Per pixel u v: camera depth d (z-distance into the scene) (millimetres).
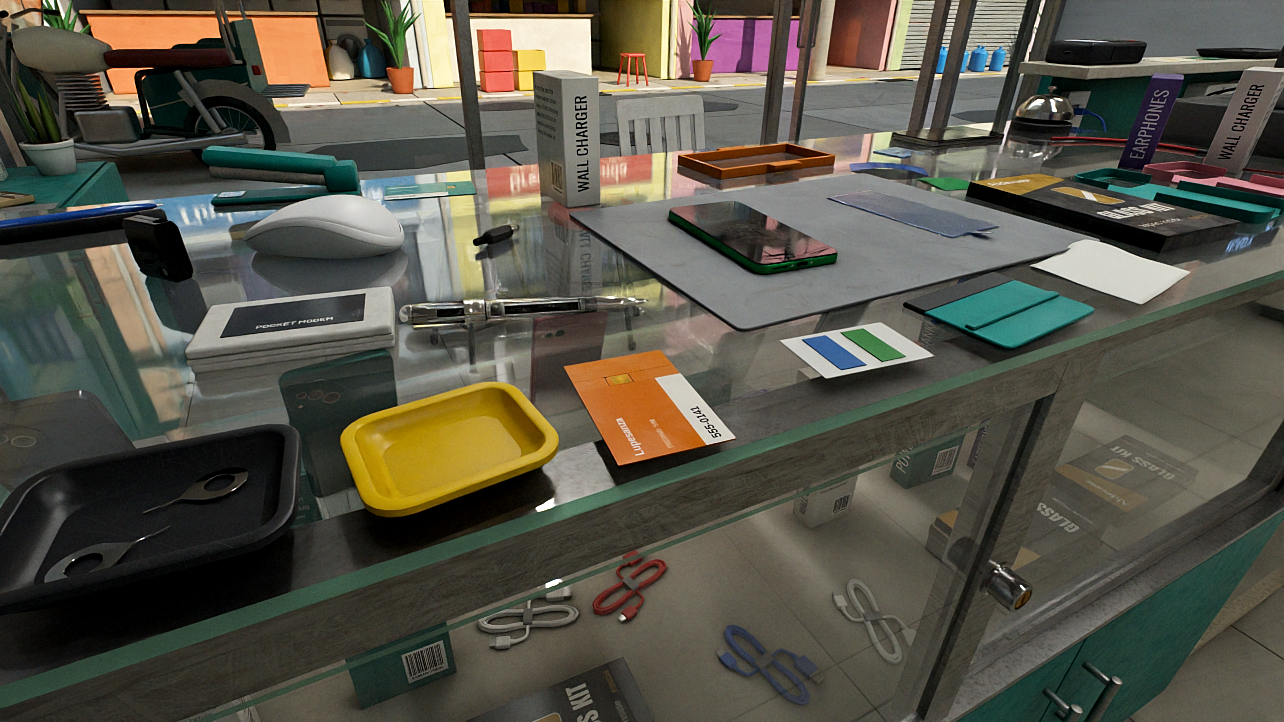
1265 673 1219
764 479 295
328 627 218
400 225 477
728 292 405
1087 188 612
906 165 742
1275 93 695
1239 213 568
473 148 2320
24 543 206
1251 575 1305
